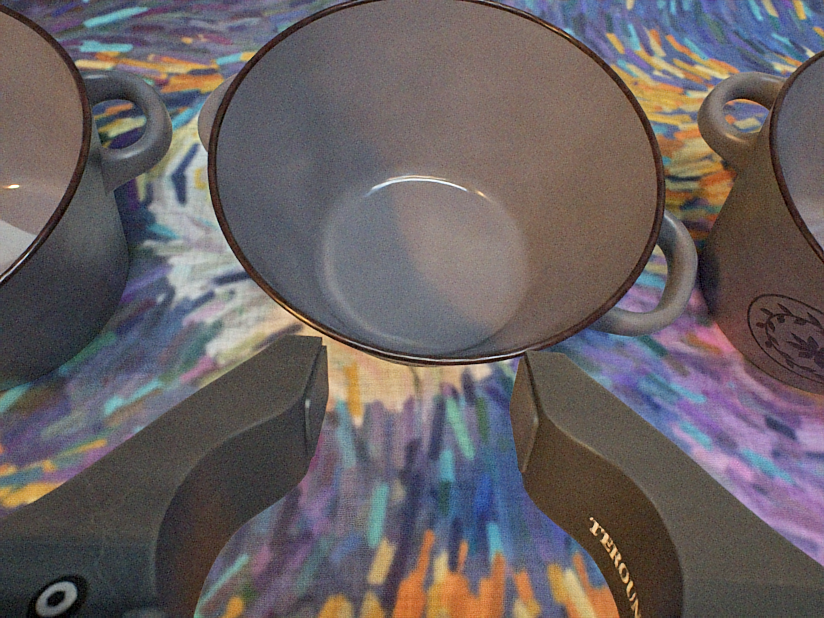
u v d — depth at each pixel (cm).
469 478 19.6
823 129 22.0
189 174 24.4
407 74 20.7
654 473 8.2
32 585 6.1
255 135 17.6
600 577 18.6
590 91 18.4
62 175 22.1
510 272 22.5
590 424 9.1
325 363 11.1
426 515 19.0
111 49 27.2
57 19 27.8
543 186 21.4
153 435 8.3
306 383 9.7
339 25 18.4
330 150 21.4
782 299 17.6
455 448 20.1
